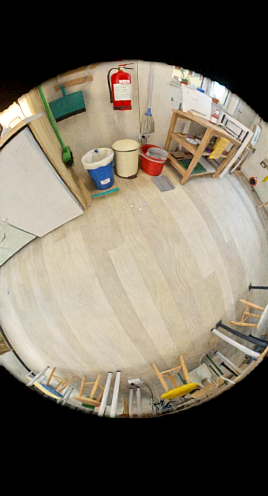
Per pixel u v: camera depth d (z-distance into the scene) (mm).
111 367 533
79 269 805
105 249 846
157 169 928
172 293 751
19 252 836
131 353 600
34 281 762
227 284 737
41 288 749
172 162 946
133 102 383
